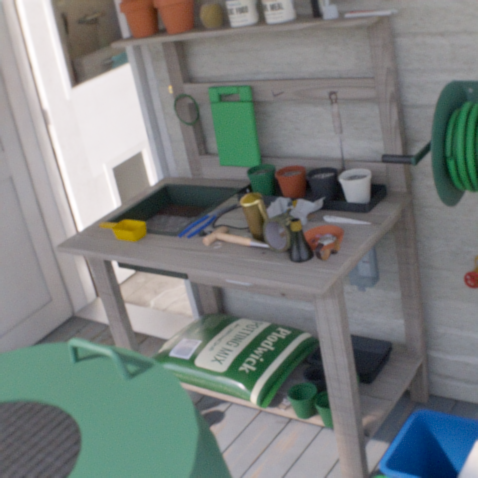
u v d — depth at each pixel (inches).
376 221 83.67
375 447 98.08
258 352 102.13
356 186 86.61
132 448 28.97
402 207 87.30
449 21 78.51
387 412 92.32
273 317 117.51
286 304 114.70
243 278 77.90
